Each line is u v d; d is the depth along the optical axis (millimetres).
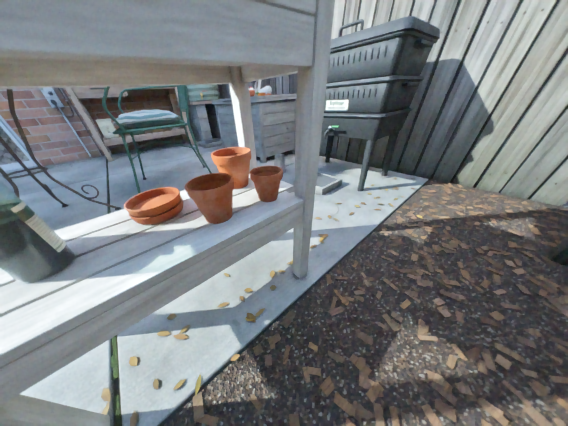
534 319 478
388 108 888
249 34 211
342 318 510
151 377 421
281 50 243
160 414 370
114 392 412
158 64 362
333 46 907
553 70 775
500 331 460
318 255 707
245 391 395
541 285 552
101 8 139
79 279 268
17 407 237
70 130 2202
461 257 664
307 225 491
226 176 367
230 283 624
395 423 342
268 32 223
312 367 420
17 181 1746
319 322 505
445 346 441
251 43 216
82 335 235
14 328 211
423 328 472
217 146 2532
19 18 120
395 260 671
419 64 896
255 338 487
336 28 1313
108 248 322
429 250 698
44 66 281
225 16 189
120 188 1428
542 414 343
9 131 1973
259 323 507
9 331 208
